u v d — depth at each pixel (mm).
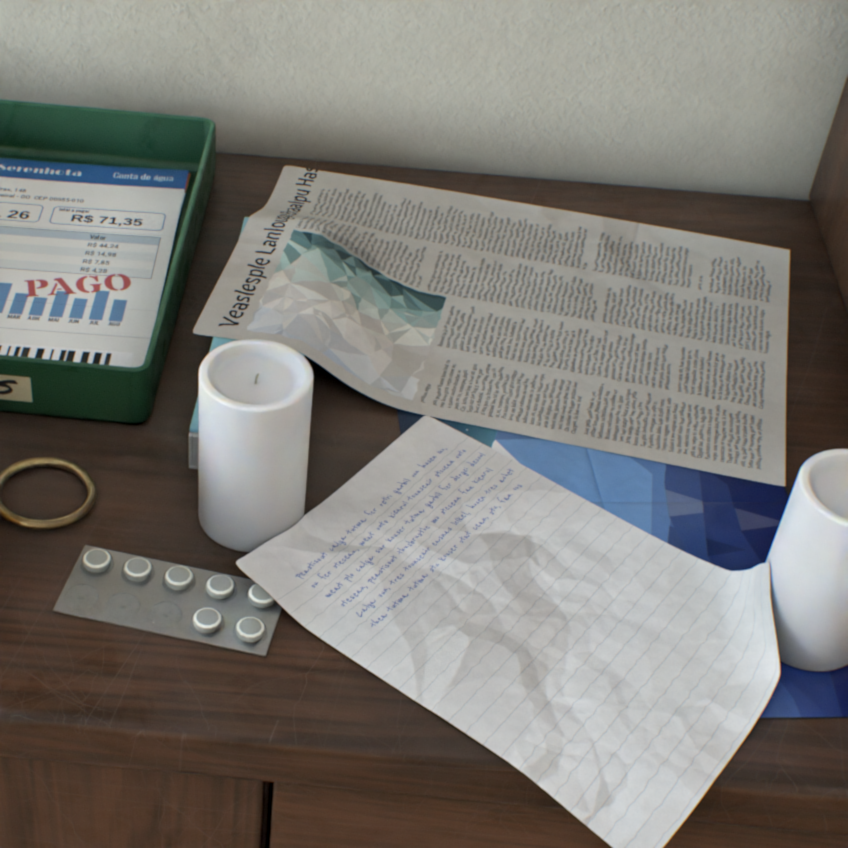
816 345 778
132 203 840
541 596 633
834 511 567
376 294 779
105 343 743
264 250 778
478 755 572
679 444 712
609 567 648
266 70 879
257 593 621
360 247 804
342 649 607
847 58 844
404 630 616
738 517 676
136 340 746
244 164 888
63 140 873
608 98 873
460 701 589
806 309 802
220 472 619
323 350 725
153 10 859
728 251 840
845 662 609
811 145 882
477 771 573
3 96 905
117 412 699
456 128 894
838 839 596
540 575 643
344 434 708
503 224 850
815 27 833
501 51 858
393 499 675
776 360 766
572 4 836
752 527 672
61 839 642
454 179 886
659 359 761
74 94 900
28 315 758
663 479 693
